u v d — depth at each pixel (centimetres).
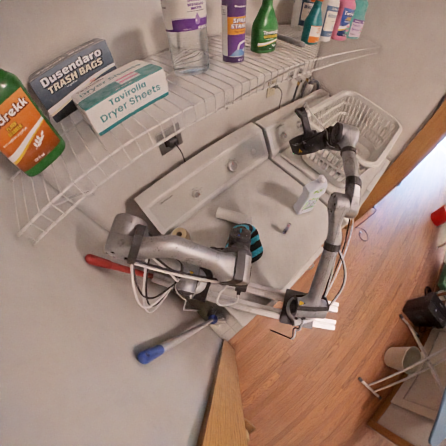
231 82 76.9
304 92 116.4
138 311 53.5
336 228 50.3
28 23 18.1
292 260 82.9
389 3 44.5
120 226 31.6
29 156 23.8
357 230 186.9
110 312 38.4
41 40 23.2
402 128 88.4
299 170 102.3
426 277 163.0
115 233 30.9
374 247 179.1
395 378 124.8
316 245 85.4
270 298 75.2
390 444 94.2
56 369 15.2
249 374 137.4
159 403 26.3
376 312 153.1
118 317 40.0
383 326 147.1
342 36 55.7
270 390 131.3
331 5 40.2
